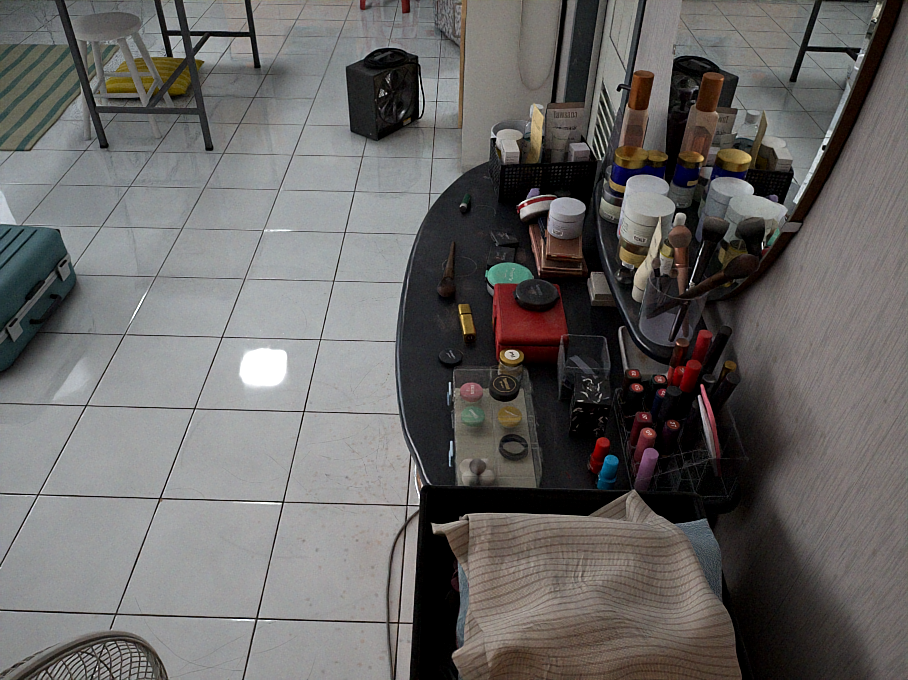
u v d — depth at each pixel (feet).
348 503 5.759
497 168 4.644
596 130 8.015
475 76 9.024
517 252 4.273
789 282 2.730
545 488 2.806
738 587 3.126
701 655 2.123
